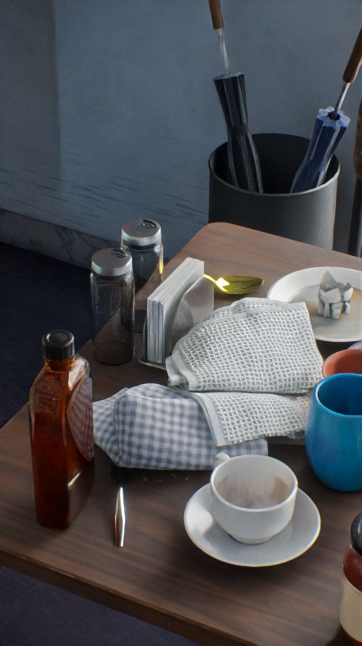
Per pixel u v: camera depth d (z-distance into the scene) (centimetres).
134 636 239.2
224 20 282.4
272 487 150.7
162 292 170.8
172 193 310.4
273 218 263.0
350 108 278.3
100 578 144.5
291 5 273.4
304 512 150.7
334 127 253.3
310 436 152.7
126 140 309.3
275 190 286.7
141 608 142.4
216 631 139.0
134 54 297.0
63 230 330.4
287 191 286.2
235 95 270.3
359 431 149.3
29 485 156.1
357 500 154.4
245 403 160.6
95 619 242.3
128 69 299.7
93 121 311.2
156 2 288.1
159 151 306.4
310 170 262.2
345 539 149.4
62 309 319.0
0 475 157.5
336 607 141.4
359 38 240.9
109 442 159.4
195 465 156.9
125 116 306.2
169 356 171.5
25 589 248.0
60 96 312.2
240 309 173.8
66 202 326.8
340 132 255.1
